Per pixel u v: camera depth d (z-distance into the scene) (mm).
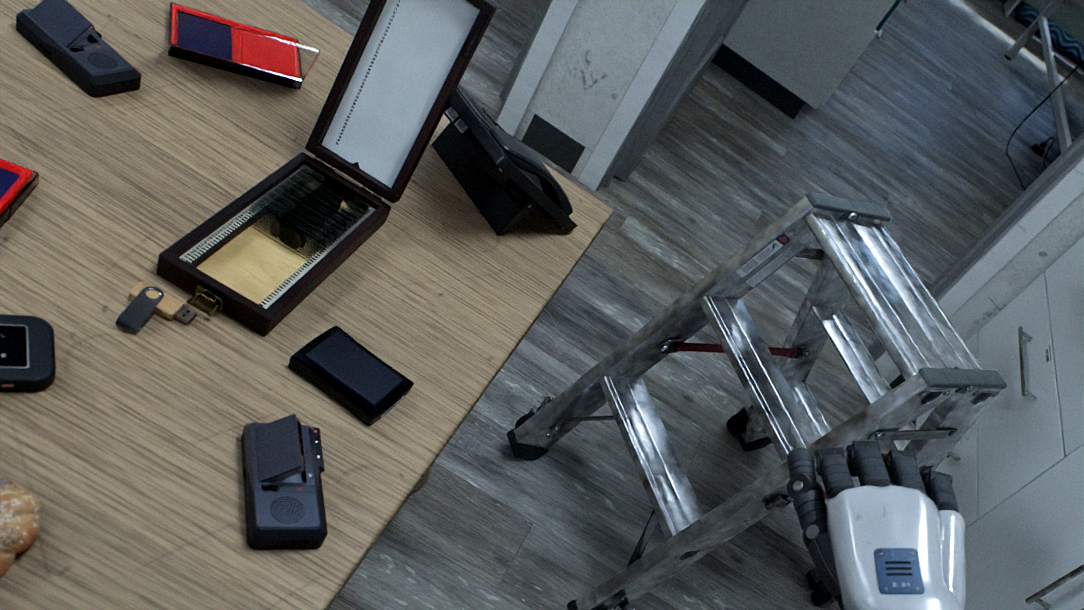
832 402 2608
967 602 1835
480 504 1776
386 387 828
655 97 2506
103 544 641
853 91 4342
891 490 743
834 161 3702
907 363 1390
